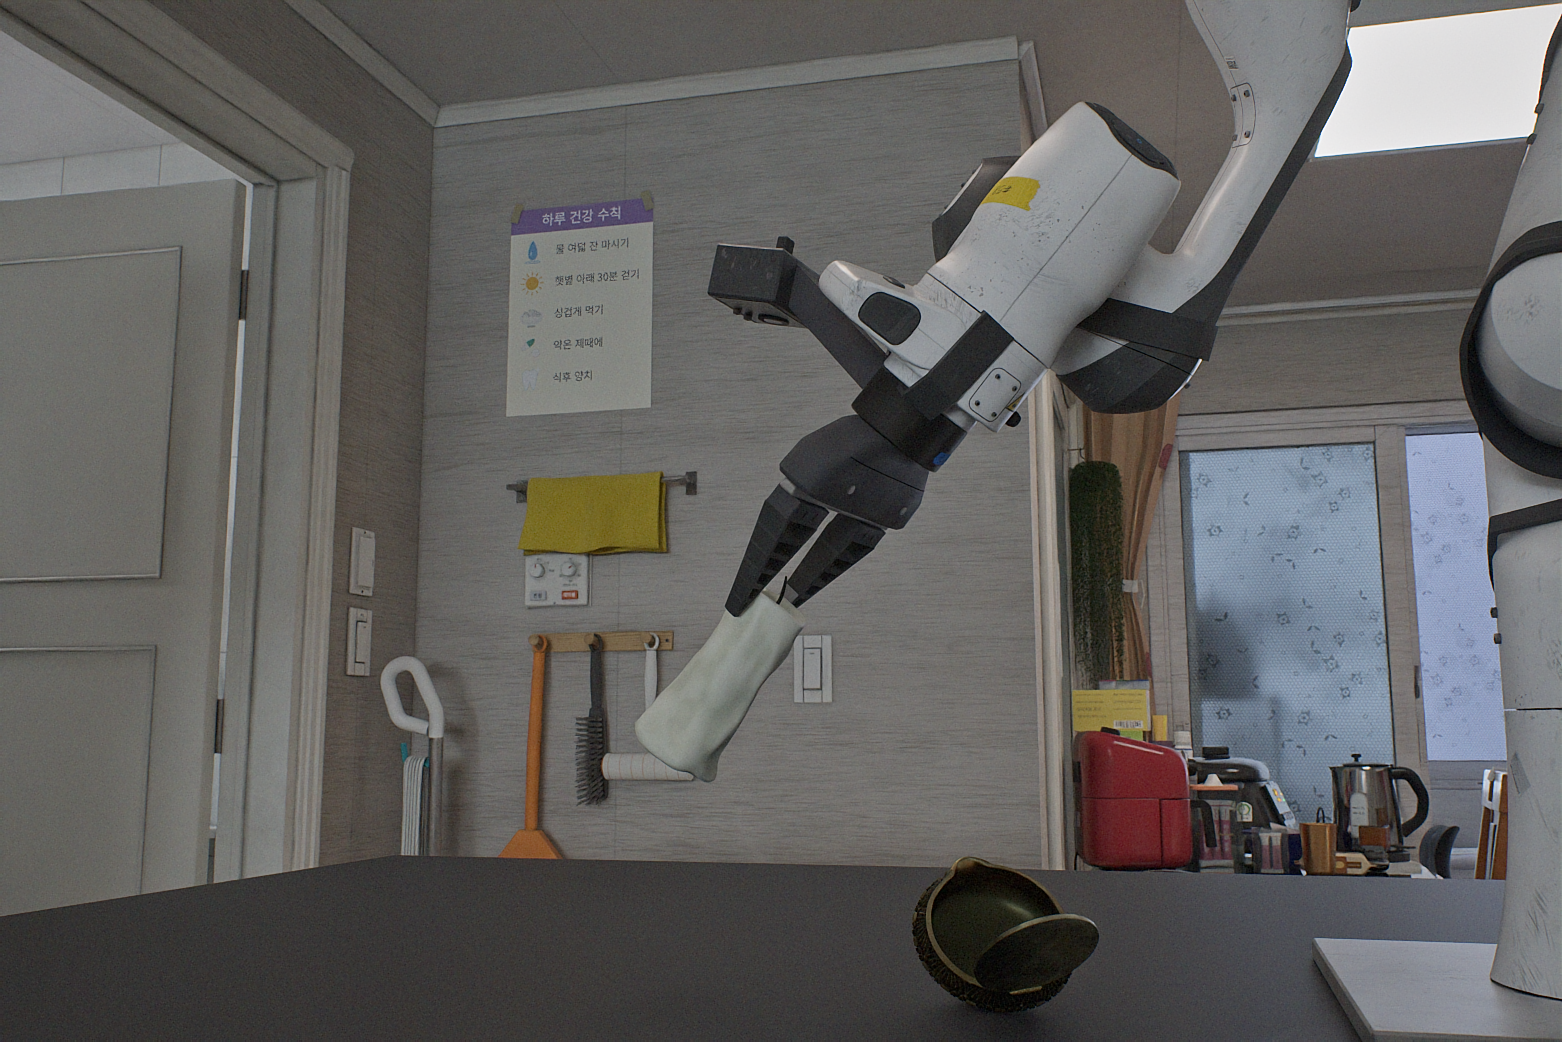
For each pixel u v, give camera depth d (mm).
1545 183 738
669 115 2790
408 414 2772
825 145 2698
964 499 2532
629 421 2716
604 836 2608
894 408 786
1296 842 3315
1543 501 778
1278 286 4077
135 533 2415
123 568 2410
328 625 2434
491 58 2690
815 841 2509
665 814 2585
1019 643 2470
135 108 2209
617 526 2626
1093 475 4118
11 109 2904
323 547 2437
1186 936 1007
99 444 2456
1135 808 3224
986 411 778
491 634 2723
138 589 2398
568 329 2776
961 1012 735
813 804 2520
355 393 2588
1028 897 791
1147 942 979
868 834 2488
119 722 2368
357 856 2533
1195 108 2913
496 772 2679
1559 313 670
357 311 2606
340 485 2527
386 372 2698
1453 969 781
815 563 854
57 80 2776
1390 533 4175
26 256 2548
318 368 2460
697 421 2681
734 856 2542
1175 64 2721
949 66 2654
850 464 763
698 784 2578
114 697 2377
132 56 2040
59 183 3137
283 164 2427
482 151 2884
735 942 983
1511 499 791
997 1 2485
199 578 2375
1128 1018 718
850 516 835
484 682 2712
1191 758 3351
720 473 2654
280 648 2366
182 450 2419
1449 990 718
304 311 2451
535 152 2853
